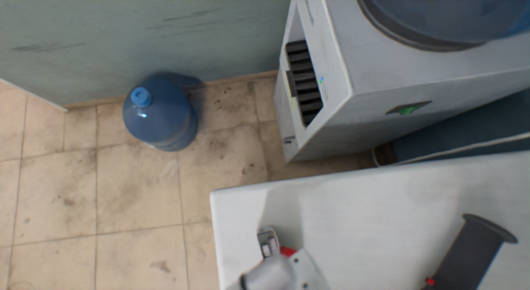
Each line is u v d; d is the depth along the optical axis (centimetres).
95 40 100.7
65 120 159.1
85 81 129.8
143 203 139.7
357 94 45.7
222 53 120.6
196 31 103.0
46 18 86.8
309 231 51.0
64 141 155.3
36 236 141.4
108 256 134.2
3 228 144.8
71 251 137.1
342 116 58.9
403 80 45.2
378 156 132.7
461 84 47.3
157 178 142.7
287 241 51.0
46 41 97.8
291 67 85.5
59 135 156.8
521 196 48.8
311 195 52.8
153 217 137.1
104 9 86.2
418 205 50.2
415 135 108.0
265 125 144.0
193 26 99.9
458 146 87.8
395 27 46.7
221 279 50.7
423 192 50.7
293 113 95.4
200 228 132.9
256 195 54.1
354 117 61.1
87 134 154.8
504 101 71.0
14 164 154.9
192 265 128.5
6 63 107.9
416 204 50.2
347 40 48.5
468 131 83.1
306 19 62.8
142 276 129.7
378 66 46.4
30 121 161.8
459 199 49.7
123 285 129.6
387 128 79.0
